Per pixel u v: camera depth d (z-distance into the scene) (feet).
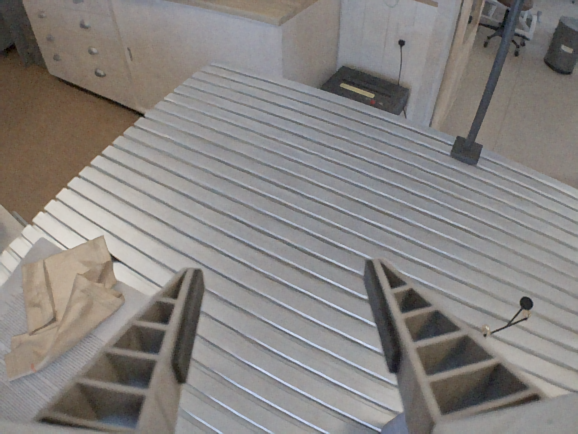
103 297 1.960
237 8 4.314
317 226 2.299
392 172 2.597
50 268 2.098
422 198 2.464
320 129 2.807
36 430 0.173
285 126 2.820
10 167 6.736
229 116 2.891
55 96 8.088
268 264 2.148
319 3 4.707
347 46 5.666
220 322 1.972
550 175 6.610
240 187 2.528
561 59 8.595
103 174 2.558
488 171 2.597
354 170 2.595
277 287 2.066
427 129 2.820
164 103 3.004
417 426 0.215
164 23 5.265
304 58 5.038
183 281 0.320
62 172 6.615
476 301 2.004
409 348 0.241
